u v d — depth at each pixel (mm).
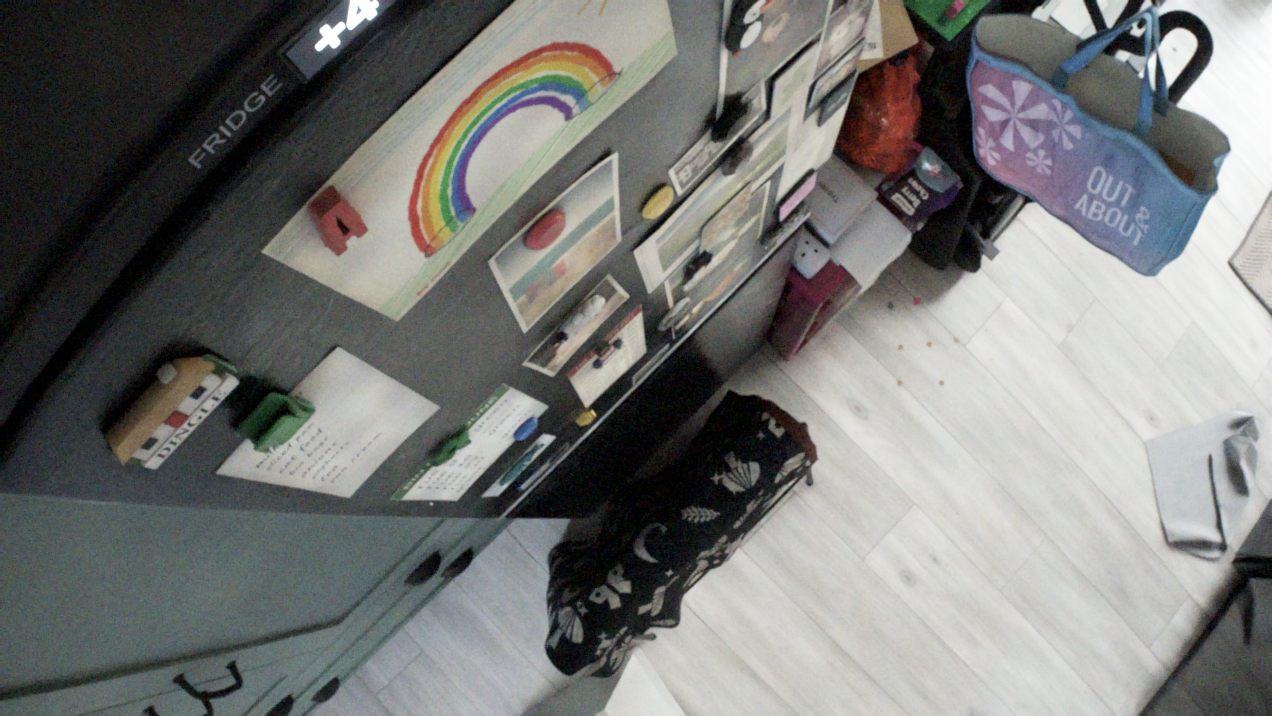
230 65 253
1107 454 2085
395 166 354
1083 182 1374
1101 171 1331
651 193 636
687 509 1532
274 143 283
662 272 831
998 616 2041
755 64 587
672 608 1635
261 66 257
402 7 286
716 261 986
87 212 246
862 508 2129
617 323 856
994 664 2019
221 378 358
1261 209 2147
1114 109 1421
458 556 1907
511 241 509
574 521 2190
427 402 602
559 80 404
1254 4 2274
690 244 833
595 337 832
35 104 250
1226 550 1969
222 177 281
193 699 1141
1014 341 2165
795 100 728
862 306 2221
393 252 408
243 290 333
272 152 285
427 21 296
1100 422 2102
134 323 289
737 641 2098
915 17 1387
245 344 364
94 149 243
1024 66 1334
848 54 732
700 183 710
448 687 2139
